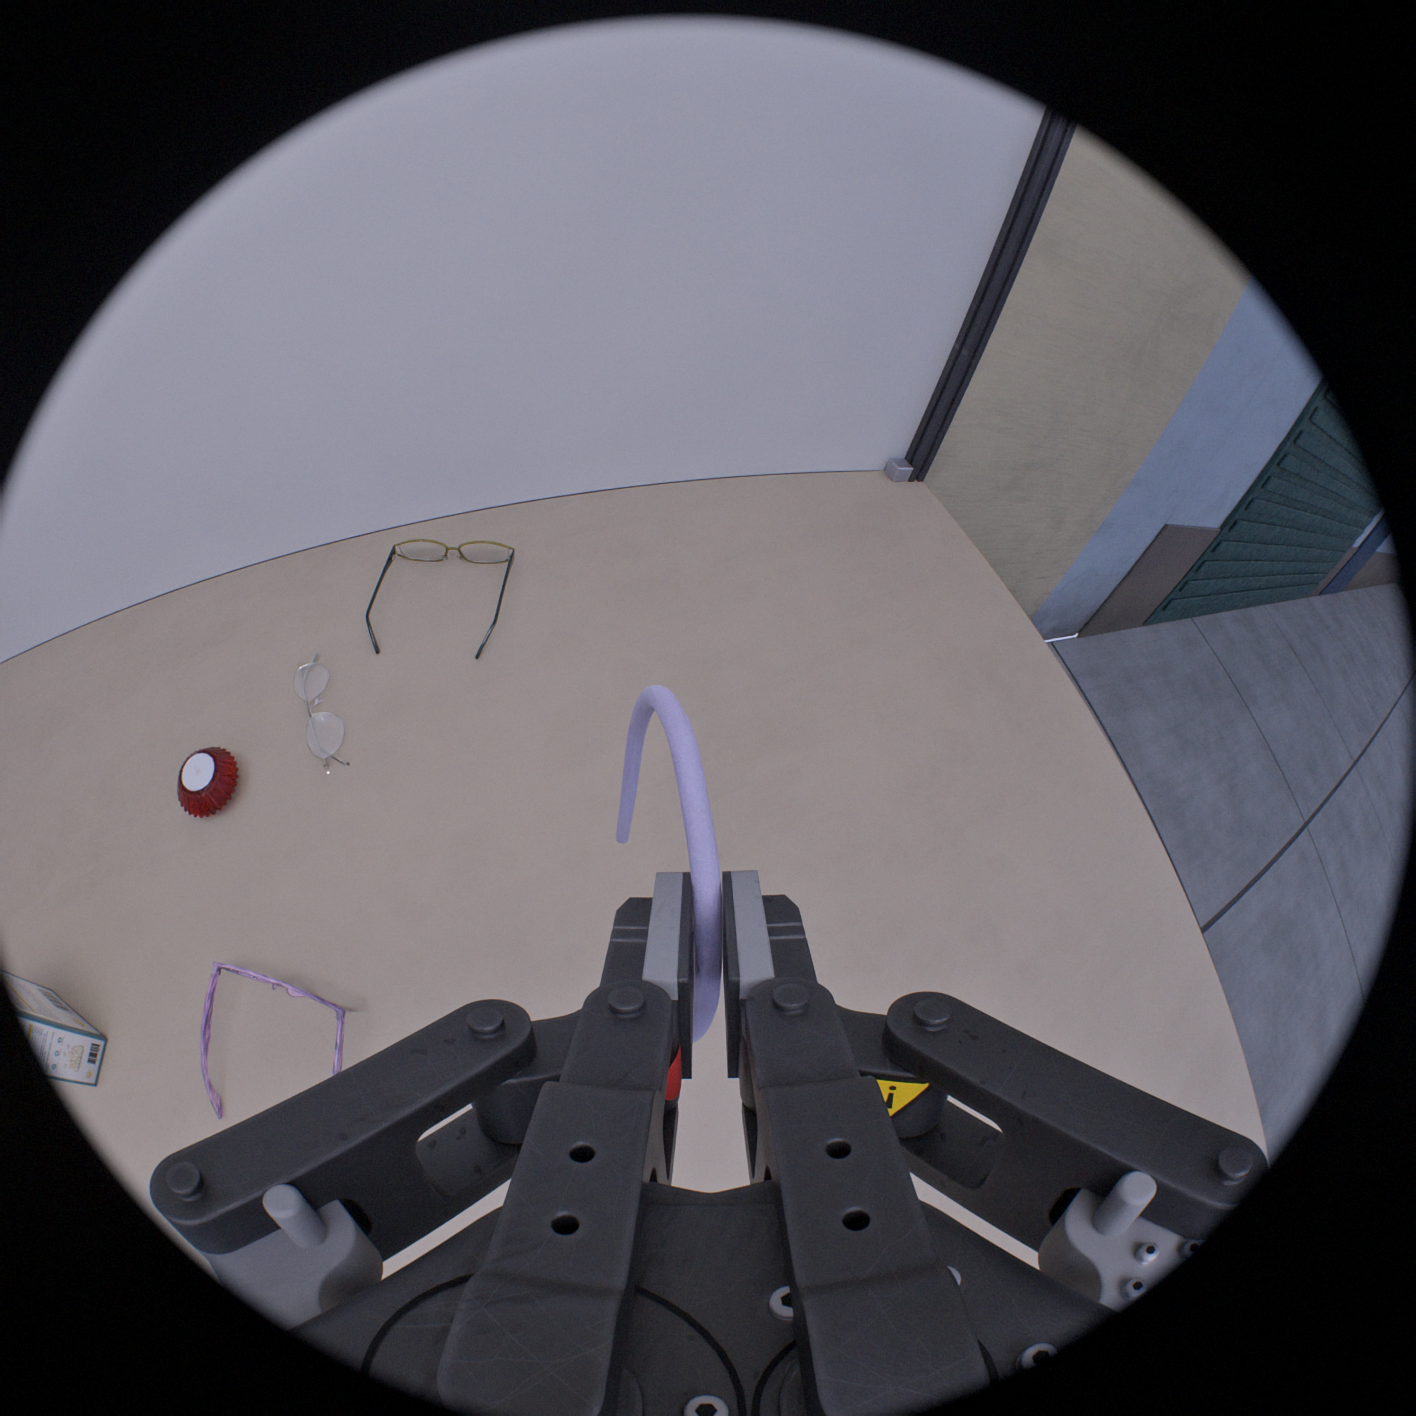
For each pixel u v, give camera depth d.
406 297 0.450
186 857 0.449
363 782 0.521
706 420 0.714
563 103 0.325
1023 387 0.873
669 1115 0.083
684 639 0.652
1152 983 0.516
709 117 0.369
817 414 0.753
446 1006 0.438
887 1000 0.489
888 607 0.724
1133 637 1.933
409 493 0.653
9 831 0.399
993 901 0.548
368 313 0.447
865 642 0.688
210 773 0.455
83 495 0.422
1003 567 1.362
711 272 0.534
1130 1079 0.459
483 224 0.414
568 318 0.537
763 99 0.357
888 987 0.495
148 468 0.452
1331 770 1.851
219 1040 0.377
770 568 0.726
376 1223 0.054
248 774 0.503
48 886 0.389
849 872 0.546
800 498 0.808
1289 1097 1.063
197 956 0.408
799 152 0.419
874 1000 0.487
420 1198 0.060
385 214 0.366
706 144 0.397
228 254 0.321
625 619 0.655
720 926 0.118
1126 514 1.309
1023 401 0.903
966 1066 0.065
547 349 0.562
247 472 0.528
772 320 0.608
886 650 0.687
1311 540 1.824
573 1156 0.052
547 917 0.489
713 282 0.546
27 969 0.338
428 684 0.582
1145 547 1.488
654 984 0.086
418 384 0.540
